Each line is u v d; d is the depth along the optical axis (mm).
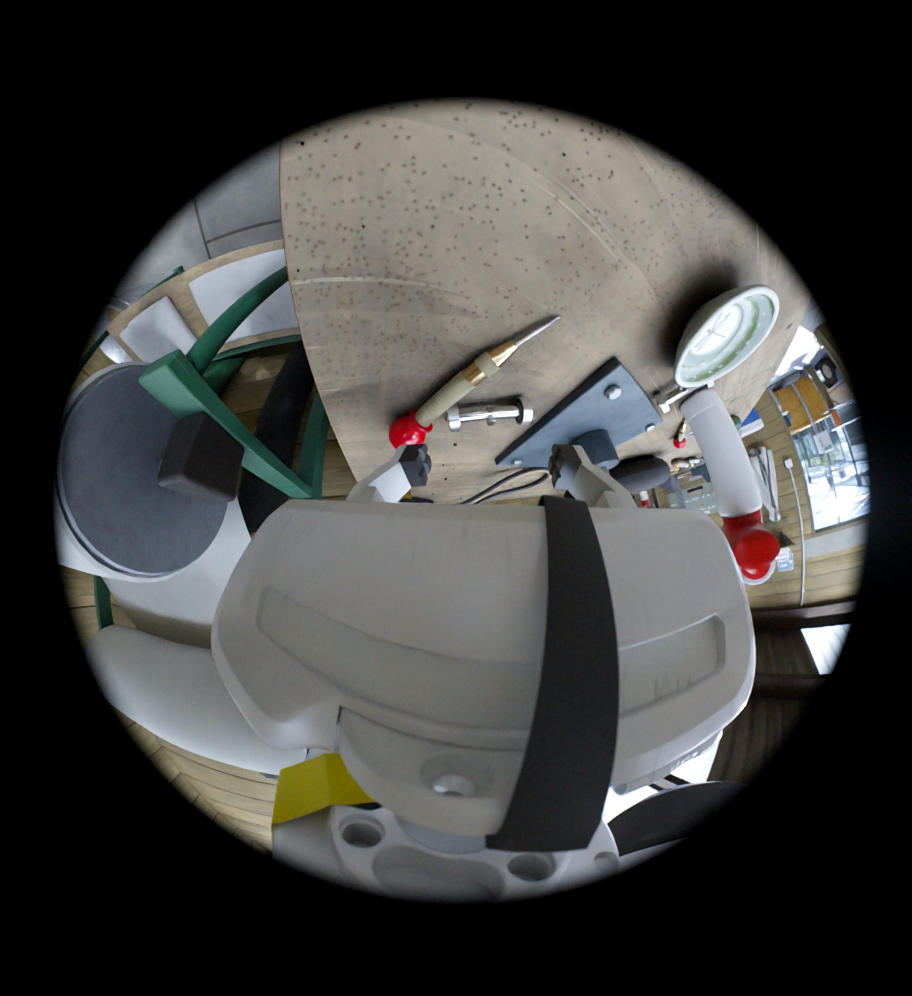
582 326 59
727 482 70
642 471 277
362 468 189
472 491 384
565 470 73
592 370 91
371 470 199
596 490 64
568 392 116
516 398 119
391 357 73
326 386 76
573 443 183
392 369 81
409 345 69
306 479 212
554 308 52
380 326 55
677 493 866
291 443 295
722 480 76
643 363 74
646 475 275
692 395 88
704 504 1119
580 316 54
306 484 193
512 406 118
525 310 55
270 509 230
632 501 50
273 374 369
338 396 87
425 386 100
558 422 144
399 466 82
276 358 380
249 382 324
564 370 94
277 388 257
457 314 56
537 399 125
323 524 50
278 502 250
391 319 53
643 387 100
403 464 82
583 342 70
